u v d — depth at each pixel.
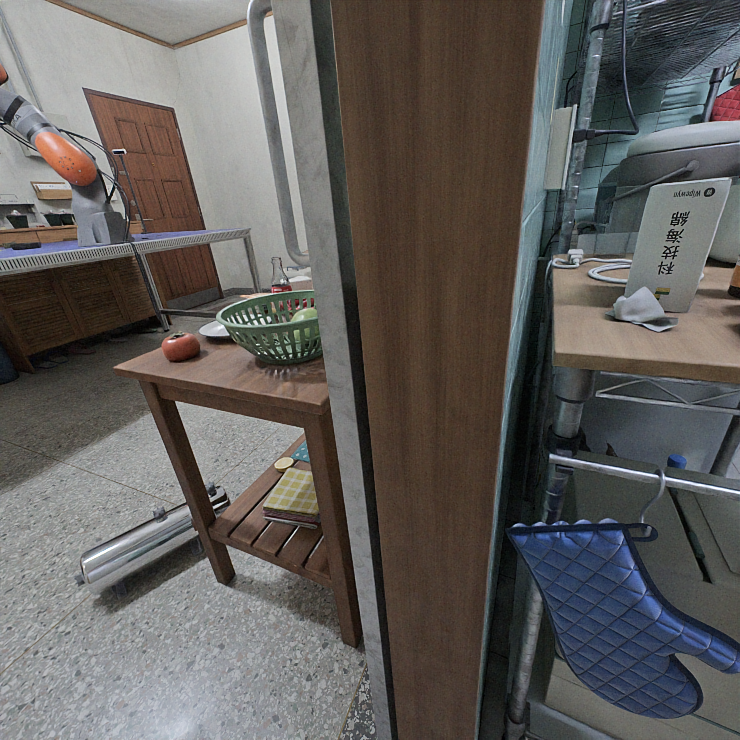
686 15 0.789
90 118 3.176
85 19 3.084
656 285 0.415
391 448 0.345
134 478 1.530
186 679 0.856
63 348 3.168
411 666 0.498
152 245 1.974
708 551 0.465
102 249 1.751
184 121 3.953
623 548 0.366
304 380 0.625
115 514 1.351
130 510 1.363
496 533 0.473
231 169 4.076
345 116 0.238
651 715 0.441
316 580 0.832
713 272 0.568
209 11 3.188
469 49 0.198
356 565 0.465
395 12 0.205
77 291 2.899
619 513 0.525
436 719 0.529
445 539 0.366
